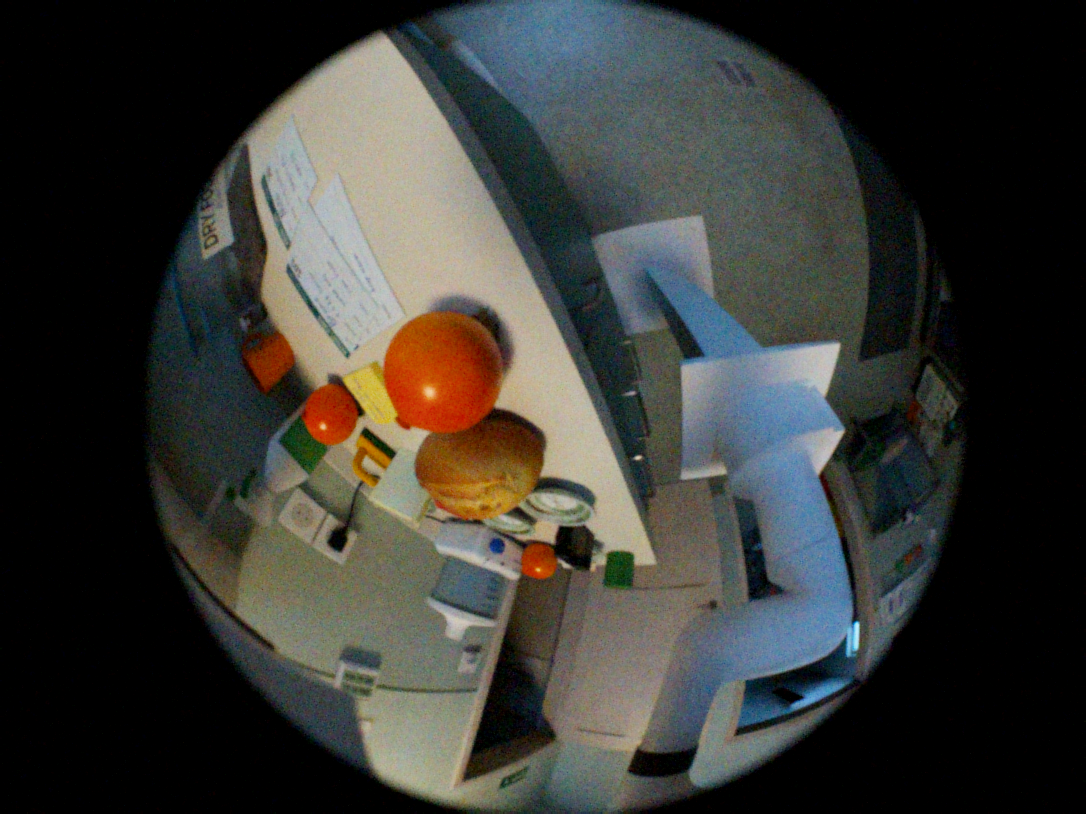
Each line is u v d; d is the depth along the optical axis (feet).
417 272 0.457
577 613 4.196
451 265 0.439
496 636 1.997
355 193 0.312
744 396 0.728
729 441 0.751
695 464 1.043
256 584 0.404
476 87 0.472
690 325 1.282
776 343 2.840
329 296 0.510
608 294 2.351
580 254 1.425
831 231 1.340
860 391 2.586
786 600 0.313
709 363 0.702
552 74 1.058
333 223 0.355
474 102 0.444
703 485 5.233
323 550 0.960
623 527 1.127
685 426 0.901
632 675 2.661
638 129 1.522
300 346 0.716
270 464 0.641
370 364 0.655
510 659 3.935
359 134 0.195
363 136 0.203
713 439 0.916
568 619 4.173
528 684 3.282
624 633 3.461
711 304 1.405
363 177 0.285
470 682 1.423
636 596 3.978
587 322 1.096
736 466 0.677
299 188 0.249
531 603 5.108
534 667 3.643
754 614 0.347
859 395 2.647
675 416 4.285
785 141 0.819
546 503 1.012
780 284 2.263
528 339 0.534
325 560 0.959
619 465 0.788
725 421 0.802
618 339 2.132
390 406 0.759
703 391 0.777
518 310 0.490
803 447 0.529
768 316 2.631
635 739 1.357
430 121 0.214
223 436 0.500
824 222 1.325
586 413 0.650
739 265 2.340
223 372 0.517
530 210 0.724
